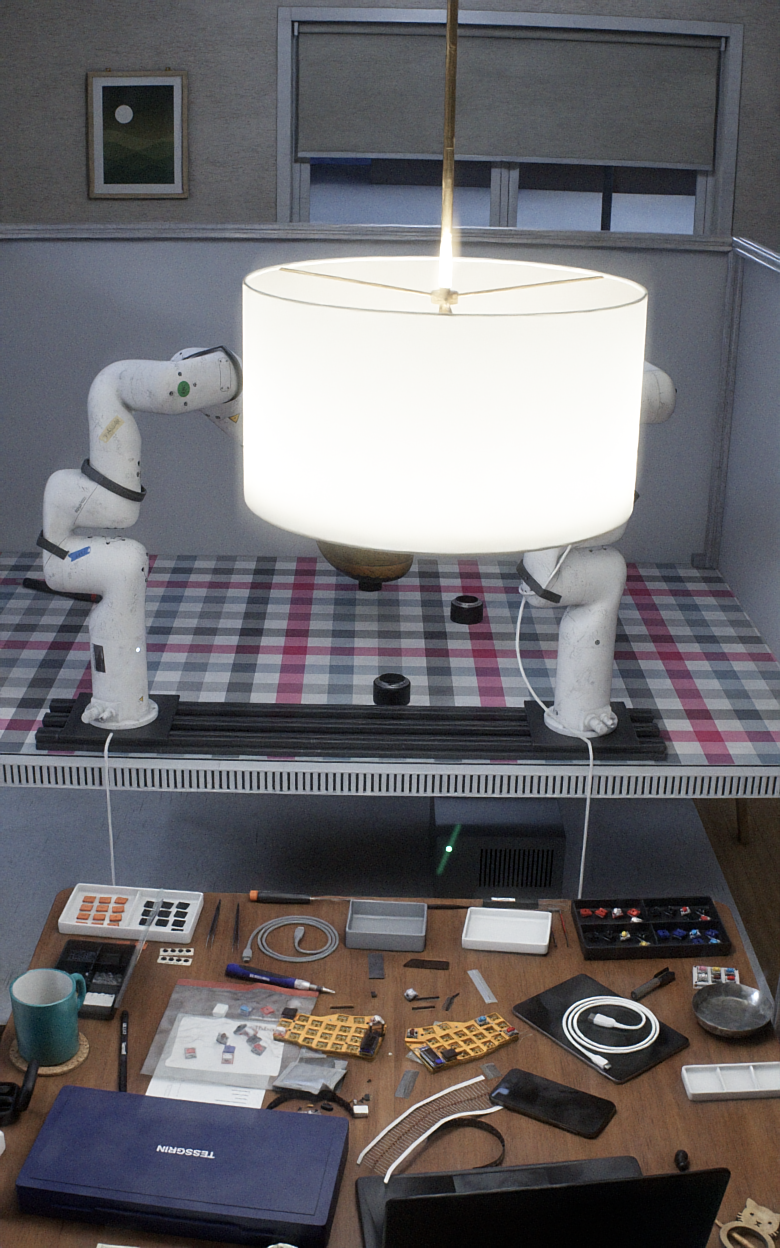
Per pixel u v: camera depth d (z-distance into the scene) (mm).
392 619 3076
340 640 2961
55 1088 1729
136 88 6568
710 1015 1877
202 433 3346
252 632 2993
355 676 2792
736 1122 1686
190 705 2587
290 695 2704
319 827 3435
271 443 1402
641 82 6624
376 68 6625
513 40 6573
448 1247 1308
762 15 6411
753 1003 1896
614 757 2468
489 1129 1672
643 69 6604
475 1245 1310
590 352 1329
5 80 6563
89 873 3211
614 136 6709
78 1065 1770
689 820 3486
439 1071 1784
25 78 6560
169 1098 1659
